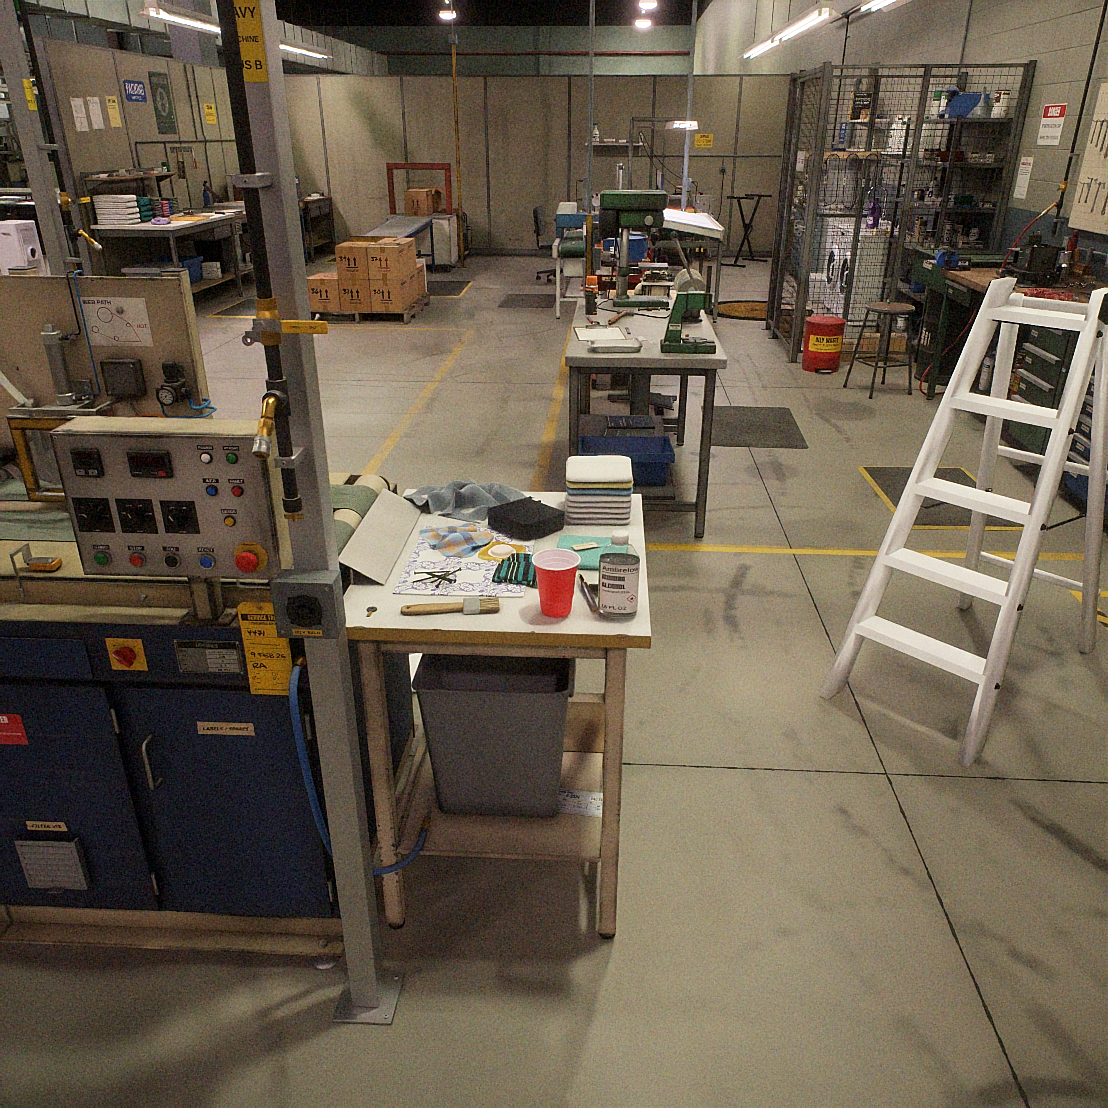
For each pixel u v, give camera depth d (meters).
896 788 2.660
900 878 2.340
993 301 2.746
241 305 9.926
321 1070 1.861
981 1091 1.826
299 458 1.416
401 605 1.863
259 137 1.254
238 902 2.053
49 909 2.121
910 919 2.219
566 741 2.444
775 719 2.970
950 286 6.134
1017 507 2.708
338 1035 1.932
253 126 1.249
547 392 6.694
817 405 6.387
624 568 1.763
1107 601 3.725
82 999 2.013
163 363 1.992
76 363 2.042
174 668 1.799
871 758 2.787
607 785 1.967
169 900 2.090
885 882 2.328
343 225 14.062
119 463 1.570
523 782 2.120
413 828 2.143
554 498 2.409
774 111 13.066
